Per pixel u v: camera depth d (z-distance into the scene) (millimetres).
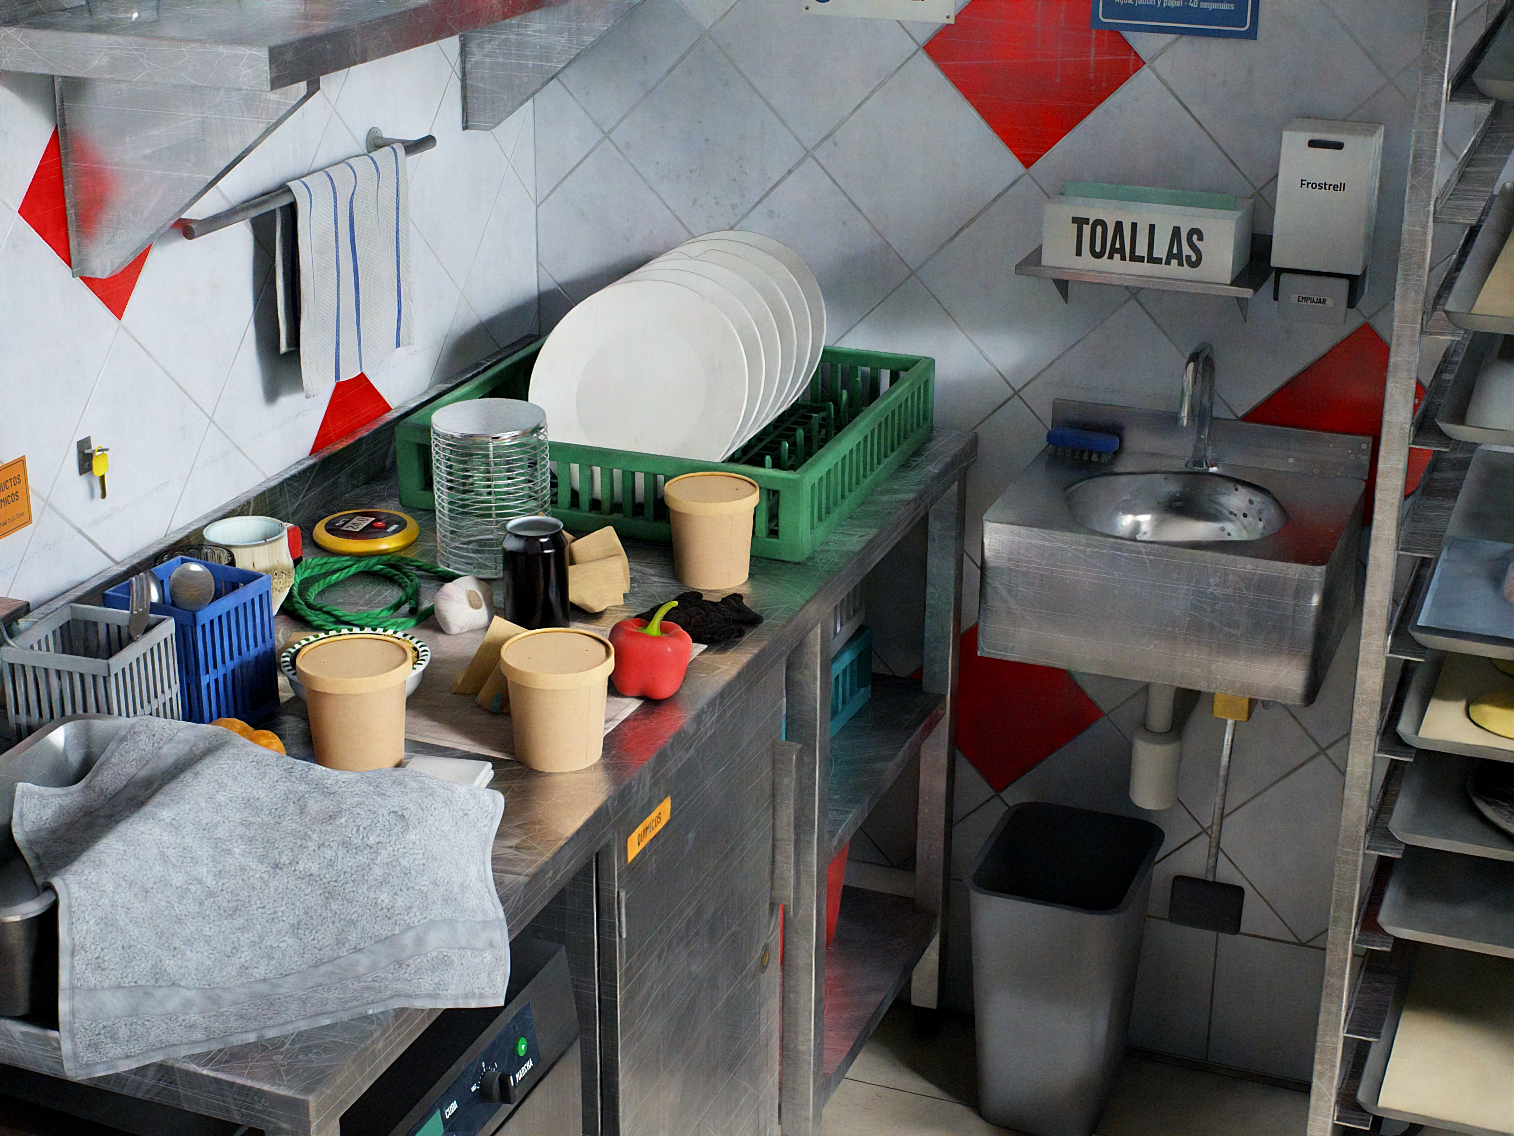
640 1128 2404
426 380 3033
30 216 2261
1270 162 2871
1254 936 3229
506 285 3203
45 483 2339
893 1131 3161
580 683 2115
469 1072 2062
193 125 2232
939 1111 3205
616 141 3175
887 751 3010
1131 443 3041
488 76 2997
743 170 3123
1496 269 2383
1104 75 2909
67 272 2325
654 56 3114
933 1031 3368
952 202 3034
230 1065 1712
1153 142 2915
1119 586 2767
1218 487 2964
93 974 1737
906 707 3133
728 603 2504
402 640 2305
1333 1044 2452
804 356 2928
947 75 2980
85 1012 1731
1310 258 2795
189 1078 1714
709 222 3165
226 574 2251
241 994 1787
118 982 1745
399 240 2767
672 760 2234
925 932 3249
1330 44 2799
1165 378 3010
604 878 2258
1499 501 2691
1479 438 2210
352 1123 1958
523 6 2482
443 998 1817
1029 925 3024
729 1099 2651
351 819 1858
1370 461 2945
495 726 2242
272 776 1905
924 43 2978
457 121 3013
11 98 2211
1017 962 3053
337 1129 1739
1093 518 2966
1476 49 2282
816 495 2665
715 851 2496
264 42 2068
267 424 2700
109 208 2299
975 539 3180
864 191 3072
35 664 2063
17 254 2251
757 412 2833
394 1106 1981
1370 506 2969
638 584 2580
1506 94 2100
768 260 2969
